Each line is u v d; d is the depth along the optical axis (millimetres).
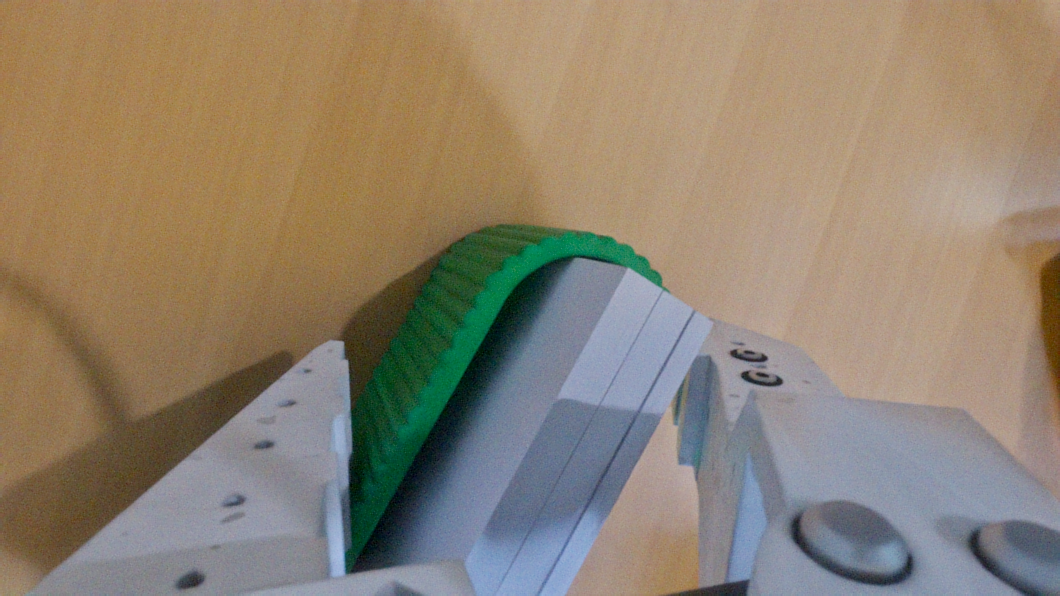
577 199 124
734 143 133
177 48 101
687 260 133
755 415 53
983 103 151
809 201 140
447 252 118
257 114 105
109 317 103
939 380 159
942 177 151
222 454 64
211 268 106
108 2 97
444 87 114
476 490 79
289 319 111
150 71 100
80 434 103
